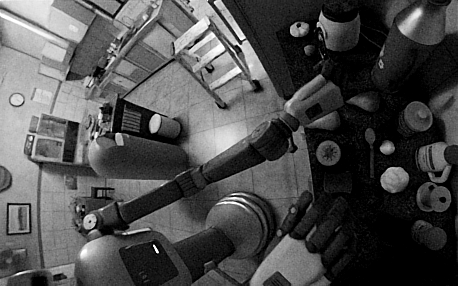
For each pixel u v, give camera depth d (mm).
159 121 1745
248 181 1468
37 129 1799
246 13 591
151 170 1484
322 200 238
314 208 229
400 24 192
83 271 296
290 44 597
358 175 405
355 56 451
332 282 310
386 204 340
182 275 485
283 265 199
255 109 1563
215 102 1671
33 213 1659
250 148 401
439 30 135
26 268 1238
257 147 380
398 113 349
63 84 2508
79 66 2603
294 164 1285
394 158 350
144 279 381
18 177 1558
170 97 2324
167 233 1886
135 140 1385
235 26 1934
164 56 2360
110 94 3101
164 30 1851
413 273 203
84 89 2863
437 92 255
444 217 224
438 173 259
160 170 1579
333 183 421
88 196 2755
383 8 355
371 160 382
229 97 1751
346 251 180
